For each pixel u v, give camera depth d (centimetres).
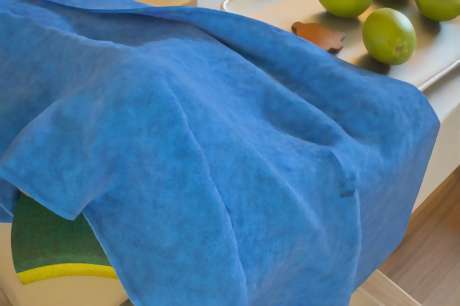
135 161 41.0
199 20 58.0
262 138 47.5
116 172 41.3
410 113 53.2
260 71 54.6
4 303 39.2
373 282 77.7
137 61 41.9
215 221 39.4
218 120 42.8
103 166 40.0
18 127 49.0
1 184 41.1
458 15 66.3
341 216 47.4
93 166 39.2
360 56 62.1
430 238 139.2
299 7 68.0
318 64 55.2
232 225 41.7
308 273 48.1
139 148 40.4
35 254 39.0
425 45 64.7
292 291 49.7
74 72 48.8
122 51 43.5
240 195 42.4
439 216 144.2
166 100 39.6
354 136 51.4
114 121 39.4
